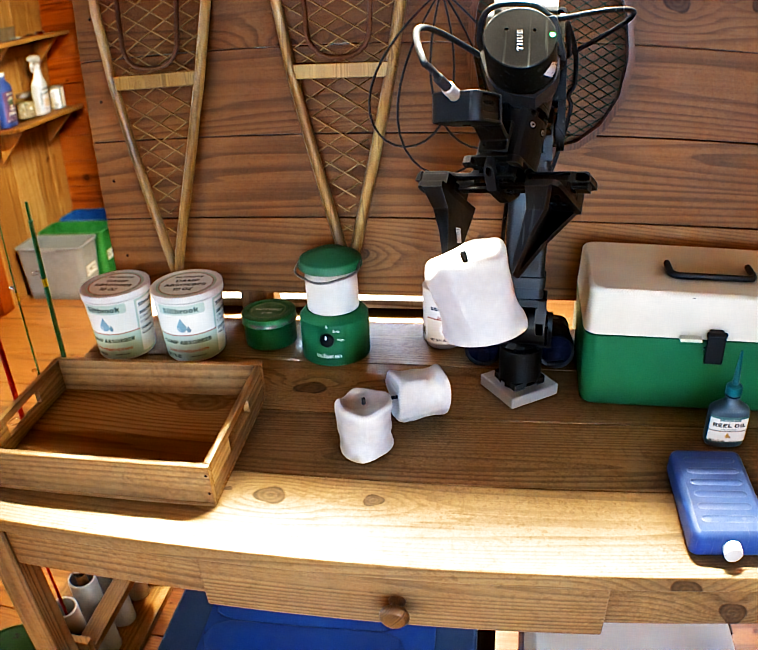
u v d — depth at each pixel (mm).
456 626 812
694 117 1049
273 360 1174
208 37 1089
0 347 1147
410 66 1074
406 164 1149
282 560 783
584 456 922
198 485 842
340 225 1160
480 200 1161
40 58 3206
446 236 647
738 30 977
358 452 925
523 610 786
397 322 1360
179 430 991
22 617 967
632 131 1074
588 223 1154
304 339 1161
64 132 3515
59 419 1020
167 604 1652
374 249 1225
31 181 3322
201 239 1258
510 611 789
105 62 1079
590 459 916
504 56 573
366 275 1250
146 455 940
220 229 1245
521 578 749
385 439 933
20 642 1273
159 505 858
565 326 1156
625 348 975
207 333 1160
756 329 929
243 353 1198
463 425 995
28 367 2713
